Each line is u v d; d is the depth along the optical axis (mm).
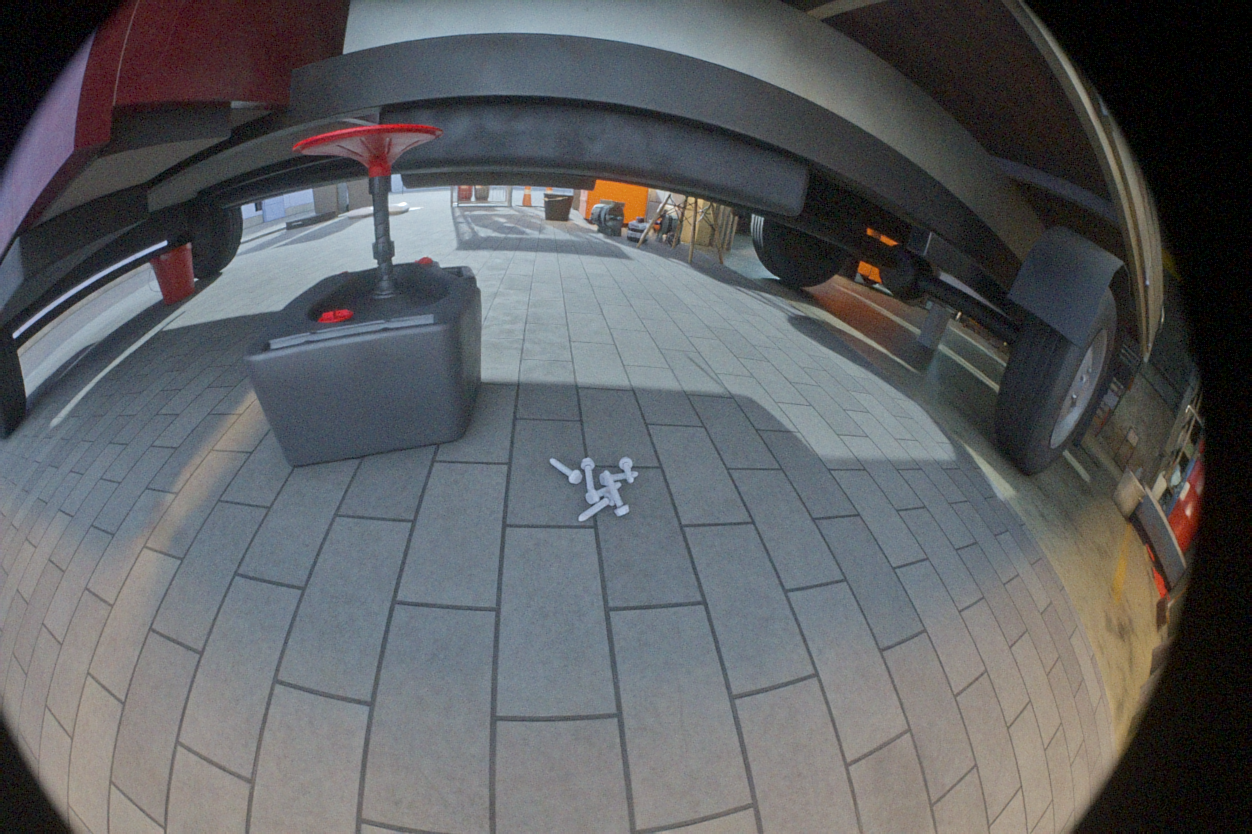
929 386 977
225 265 1604
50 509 214
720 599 341
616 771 213
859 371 921
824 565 376
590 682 272
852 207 1291
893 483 511
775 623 319
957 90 282
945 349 1727
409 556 350
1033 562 347
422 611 305
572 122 579
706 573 366
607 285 1220
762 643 302
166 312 1039
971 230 574
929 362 1270
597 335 837
